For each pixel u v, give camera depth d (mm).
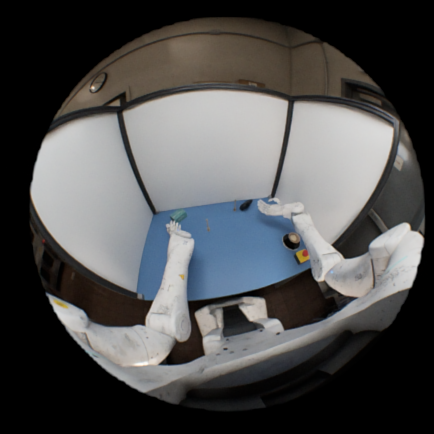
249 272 573
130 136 463
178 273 305
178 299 235
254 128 612
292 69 565
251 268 589
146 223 752
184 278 309
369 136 152
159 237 727
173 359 465
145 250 645
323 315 720
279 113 544
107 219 366
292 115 530
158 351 83
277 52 389
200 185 839
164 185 767
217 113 516
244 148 702
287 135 641
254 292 1063
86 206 240
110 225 382
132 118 392
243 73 694
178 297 240
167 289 249
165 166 674
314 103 334
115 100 538
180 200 890
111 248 362
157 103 388
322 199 509
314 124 409
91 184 264
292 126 576
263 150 730
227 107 498
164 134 532
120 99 563
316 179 526
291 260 606
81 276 786
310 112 392
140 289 459
